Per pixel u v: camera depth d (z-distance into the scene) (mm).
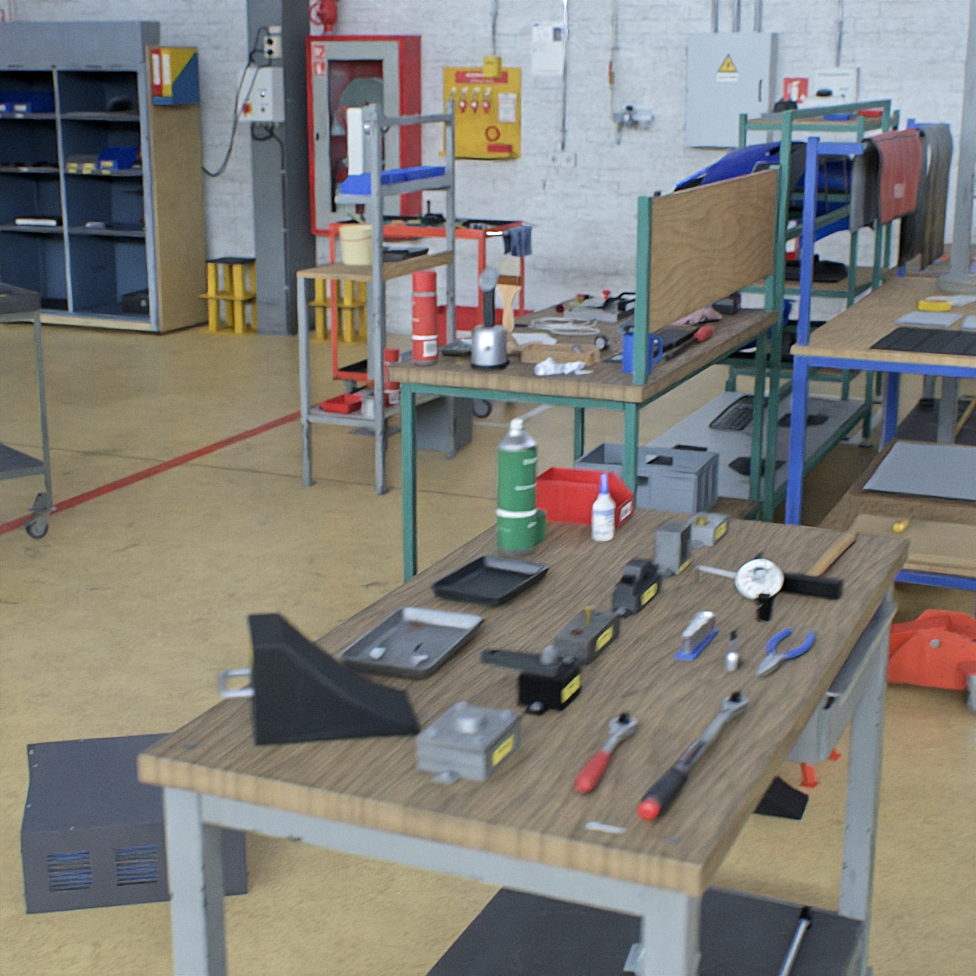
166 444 7200
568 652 2233
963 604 5092
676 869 1682
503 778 1874
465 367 4220
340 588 5239
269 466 6812
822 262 7673
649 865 1693
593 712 2064
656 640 2320
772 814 3658
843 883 2950
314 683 1952
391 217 8165
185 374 8805
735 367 7434
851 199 4632
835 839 3554
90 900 3255
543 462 6886
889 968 3049
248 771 1891
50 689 4396
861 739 2871
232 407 7970
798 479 4741
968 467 5779
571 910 2980
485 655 2115
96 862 3237
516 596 2510
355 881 3369
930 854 3487
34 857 3210
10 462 5753
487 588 2540
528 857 1751
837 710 2437
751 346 6063
